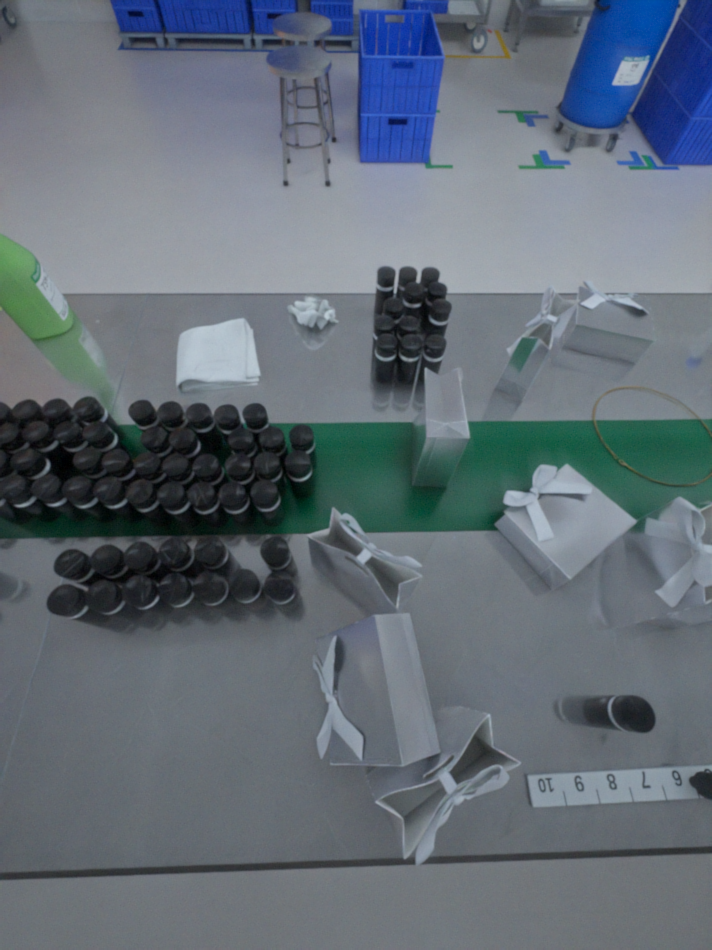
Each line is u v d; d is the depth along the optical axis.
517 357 0.570
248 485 0.498
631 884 0.989
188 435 0.494
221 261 1.994
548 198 2.284
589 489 0.496
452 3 3.119
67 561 0.424
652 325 0.632
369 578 0.403
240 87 2.819
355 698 0.377
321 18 2.149
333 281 1.943
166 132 2.532
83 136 2.494
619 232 2.155
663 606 0.438
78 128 2.535
